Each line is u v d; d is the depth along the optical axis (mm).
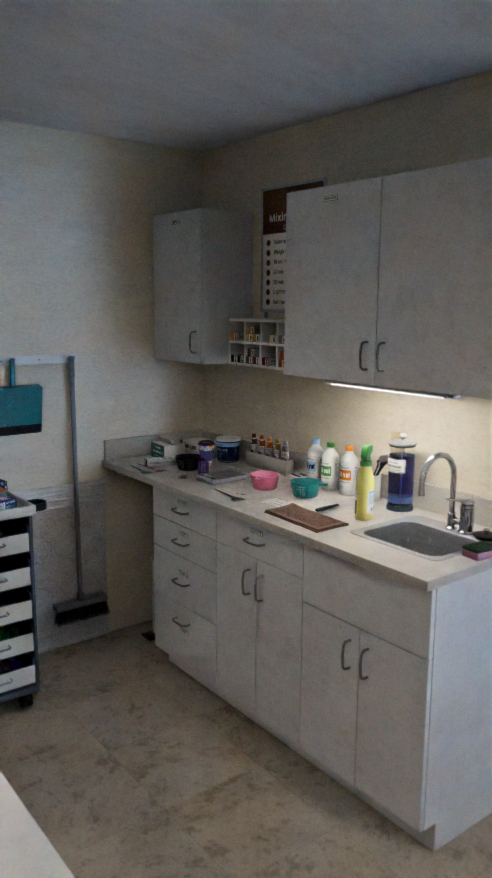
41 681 3321
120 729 2951
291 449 3434
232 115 3034
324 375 2771
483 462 2608
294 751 2813
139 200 3582
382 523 2623
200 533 3050
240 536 2826
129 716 3044
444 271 2295
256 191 3445
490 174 2134
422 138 2674
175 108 2931
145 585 3923
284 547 2618
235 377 3724
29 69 2453
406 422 2868
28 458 3427
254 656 2833
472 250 2208
